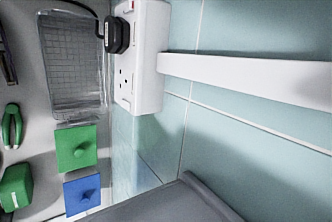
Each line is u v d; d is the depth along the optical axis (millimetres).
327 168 99
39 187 429
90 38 389
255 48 127
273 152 123
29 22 325
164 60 200
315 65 87
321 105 87
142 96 221
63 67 377
